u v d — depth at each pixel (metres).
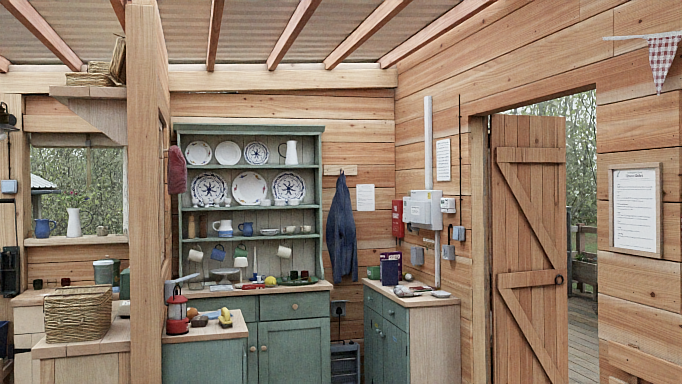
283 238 4.169
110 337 2.688
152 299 2.581
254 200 4.247
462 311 3.467
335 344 4.350
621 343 2.149
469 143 3.370
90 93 2.579
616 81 2.190
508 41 2.921
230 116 4.258
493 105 3.078
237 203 4.257
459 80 3.463
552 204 3.573
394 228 4.499
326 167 4.420
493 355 3.419
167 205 3.632
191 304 3.779
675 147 1.928
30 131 3.873
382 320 3.847
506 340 3.443
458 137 3.488
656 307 2.017
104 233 4.010
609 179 2.207
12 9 2.556
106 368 2.616
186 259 4.168
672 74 1.939
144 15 2.567
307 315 3.972
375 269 4.173
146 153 2.572
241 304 3.860
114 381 2.624
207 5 2.945
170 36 3.500
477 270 3.387
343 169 4.383
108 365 2.618
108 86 2.884
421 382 3.430
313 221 4.400
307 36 3.696
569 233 7.880
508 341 3.448
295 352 3.961
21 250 3.845
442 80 3.696
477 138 3.382
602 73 2.263
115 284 3.899
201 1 2.926
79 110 2.638
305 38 3.739
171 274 4.014
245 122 4.286
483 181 3.395
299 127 4.162
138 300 2.567
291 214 4.357
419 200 3.898
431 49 3.861
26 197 3.927
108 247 4.053
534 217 3.500
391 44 4.059
